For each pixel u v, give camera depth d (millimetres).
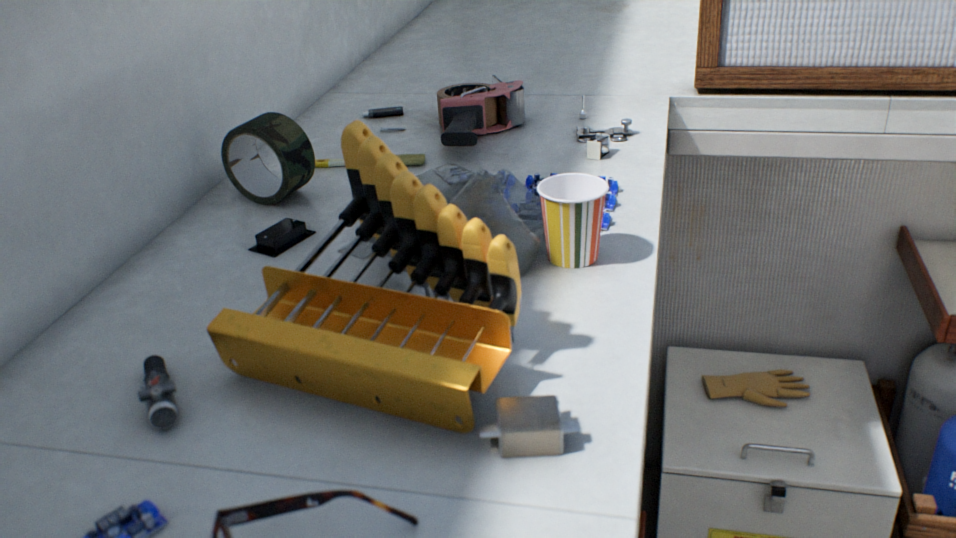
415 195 824
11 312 863
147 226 1080
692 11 1993
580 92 1512
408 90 1585
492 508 642
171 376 820
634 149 1259
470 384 708
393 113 1455
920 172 1951
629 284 919
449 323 767
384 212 878
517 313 795
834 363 2175
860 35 1378
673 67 1610
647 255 973
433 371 695
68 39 920
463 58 1756
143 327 902
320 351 734
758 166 2029
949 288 1828
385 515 643
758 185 2052
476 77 1632
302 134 1143
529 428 676
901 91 1412
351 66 1727
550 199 916
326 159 1276
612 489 652
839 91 1431
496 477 671
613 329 845
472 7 2177
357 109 1505
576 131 1340
